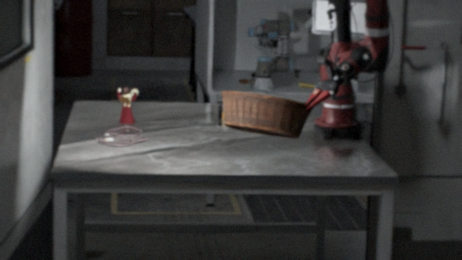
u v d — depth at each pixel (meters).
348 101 5.092
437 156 5.437
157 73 12.777
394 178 4.372
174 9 12.945
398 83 5.350
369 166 4.529
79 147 4.720
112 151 4.663
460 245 5.534
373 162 4.603
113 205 7.130
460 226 5.516
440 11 5.304
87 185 4.296
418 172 5.443
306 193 4.367
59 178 4.273
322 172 4.401
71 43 12.218
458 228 5.517
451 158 5.446
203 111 5.633
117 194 7.404
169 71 12.958
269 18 7.932
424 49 5.253
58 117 9.994
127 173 4.290
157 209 7.068
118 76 12.469
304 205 7.278
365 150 4.829
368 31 4.880
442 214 5.495
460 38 5.338
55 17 12.160
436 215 5.493
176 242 6.392
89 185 4.297
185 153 4.666
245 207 7.183
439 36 5.326
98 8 12.843
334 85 4.540
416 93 5.367
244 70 7.973
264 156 4.654
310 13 7.472
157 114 5.516
